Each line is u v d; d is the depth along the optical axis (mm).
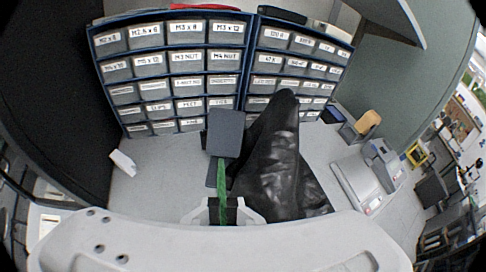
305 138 445
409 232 860
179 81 273
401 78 357
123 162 247
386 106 454
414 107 327
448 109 1132
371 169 395
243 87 345
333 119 549
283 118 224
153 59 221
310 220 78
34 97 56
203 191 288
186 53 235
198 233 65
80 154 155
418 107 309
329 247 54
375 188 308
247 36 245
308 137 451
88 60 163
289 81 348
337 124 535
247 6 342
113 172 266
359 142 469
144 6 253
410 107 344
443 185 819
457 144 945
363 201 287
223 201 113
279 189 182
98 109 218
